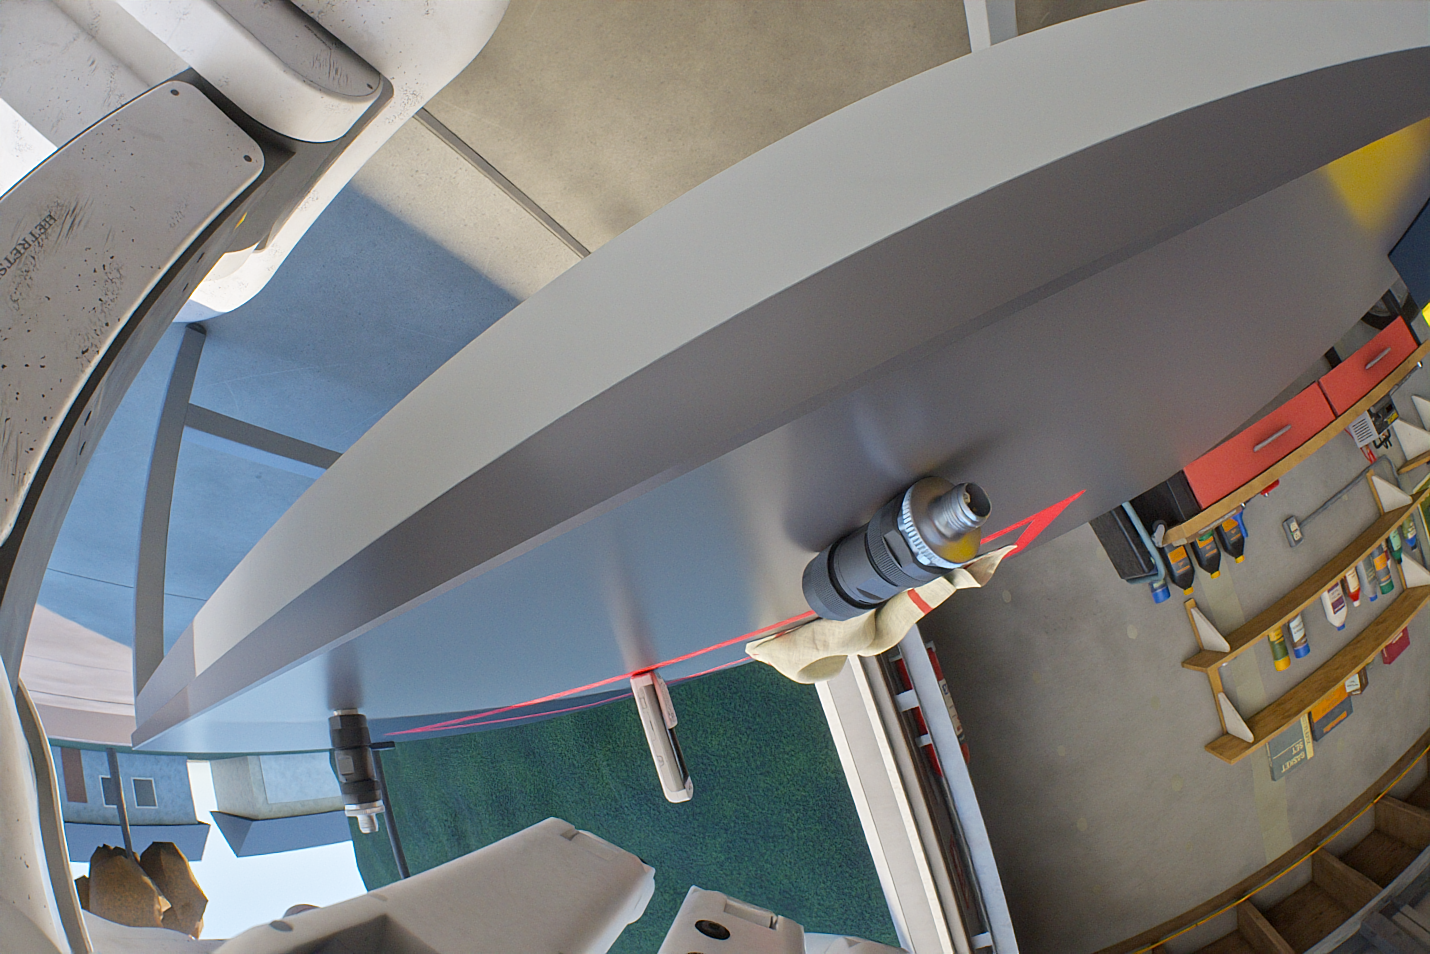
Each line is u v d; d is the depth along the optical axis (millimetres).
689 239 113
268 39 166
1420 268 76
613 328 116
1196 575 1452
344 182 326
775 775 3215
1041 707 1612
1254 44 57
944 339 73
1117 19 77
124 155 113
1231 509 1028
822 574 165
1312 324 148
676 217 116
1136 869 1231
